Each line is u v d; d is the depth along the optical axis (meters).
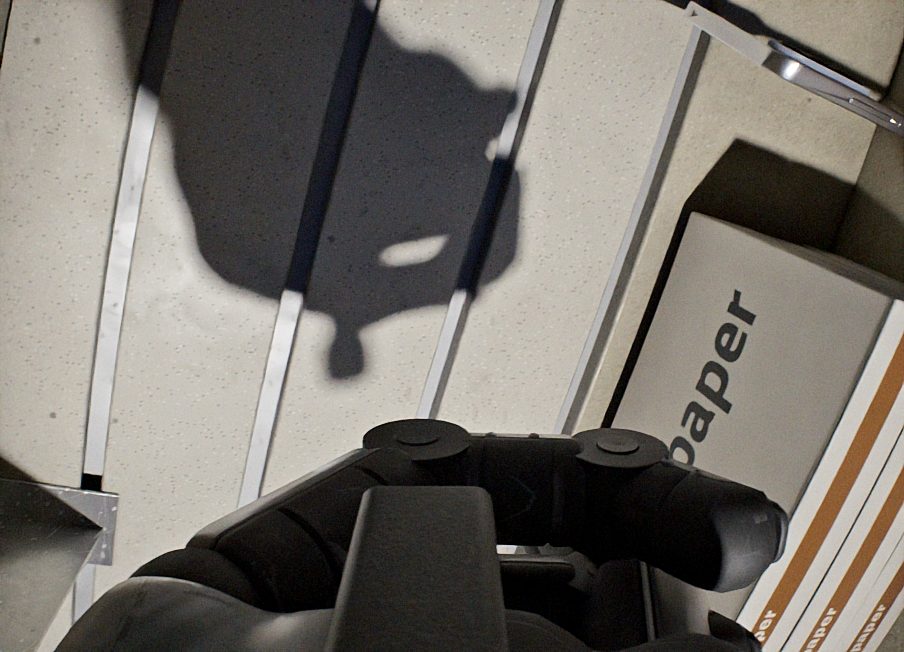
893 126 0.244
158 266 0.297
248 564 0.106
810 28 0.332
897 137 0.350
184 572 0.101
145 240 0.292
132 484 0.330
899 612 0.301
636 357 0.376
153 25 0.272
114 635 0.079
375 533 0.069
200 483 0.339
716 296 0.314
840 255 0.379
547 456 0.144
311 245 0.322
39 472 0.316
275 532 0.112
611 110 0.322
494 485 0.142
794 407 0.261
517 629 0.077
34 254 0.282
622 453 0.144
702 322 0.320
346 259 0.317
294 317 0.332
